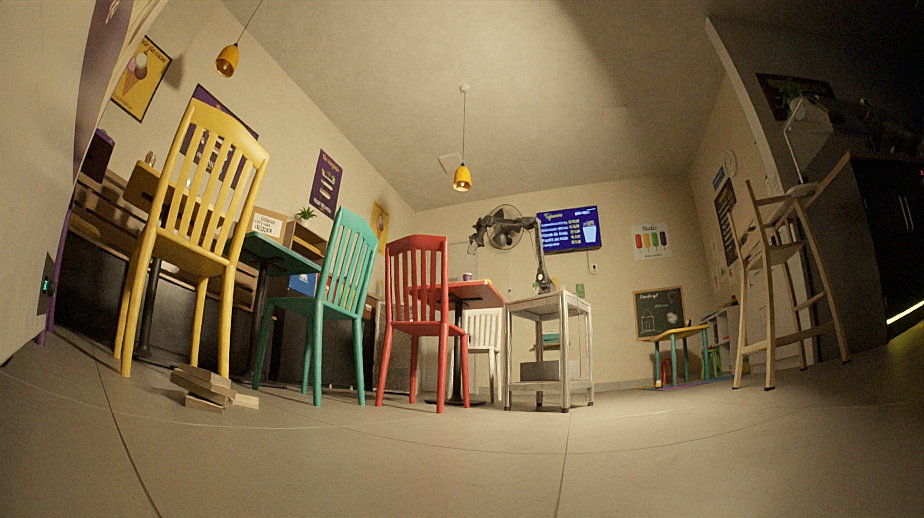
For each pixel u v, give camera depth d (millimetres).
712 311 3501
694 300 3653
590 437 774
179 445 293
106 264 948
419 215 5718
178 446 288
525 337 4450
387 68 2973
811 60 1368
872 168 584
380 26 2520
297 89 3051
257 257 1801
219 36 1973
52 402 124
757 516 154
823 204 982
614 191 4525
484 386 4463
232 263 980
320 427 769
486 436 889
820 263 789
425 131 3865
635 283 4061
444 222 5480
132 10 165
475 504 352
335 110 3469
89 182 938
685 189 4081
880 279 500
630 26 2300
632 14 2185
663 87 2837
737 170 2565
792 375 971
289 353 2331
